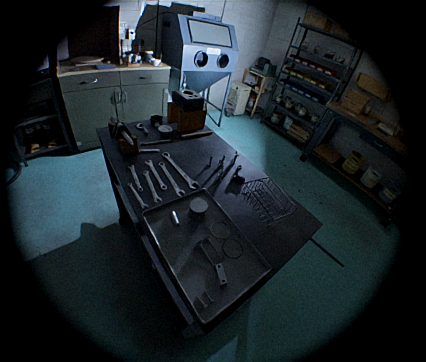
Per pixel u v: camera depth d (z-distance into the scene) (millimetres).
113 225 1409
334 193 2257
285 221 668
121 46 1828
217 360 904
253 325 1078
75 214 1402
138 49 2019
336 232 1778
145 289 1128
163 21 1911
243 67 3171
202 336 992
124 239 1346
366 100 1860
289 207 725
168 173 730
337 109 2017
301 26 2335
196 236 556
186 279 460
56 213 1366
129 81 1704
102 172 1791
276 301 1211
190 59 1924
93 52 1729
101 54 1793
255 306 1168
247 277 491
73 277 1072
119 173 689
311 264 1469
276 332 1060
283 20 2661
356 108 1999
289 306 1195
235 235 583
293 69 2643
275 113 3153
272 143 2903
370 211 2135
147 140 879
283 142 3007
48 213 1347
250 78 3463
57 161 1775
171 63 2064
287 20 2610
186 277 464
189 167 790
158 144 872
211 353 929
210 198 671
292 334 1057
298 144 3070
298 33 2554
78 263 1144
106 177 1754
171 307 951
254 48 3012
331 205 2073
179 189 679
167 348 912
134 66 1669
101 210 1482
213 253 526
